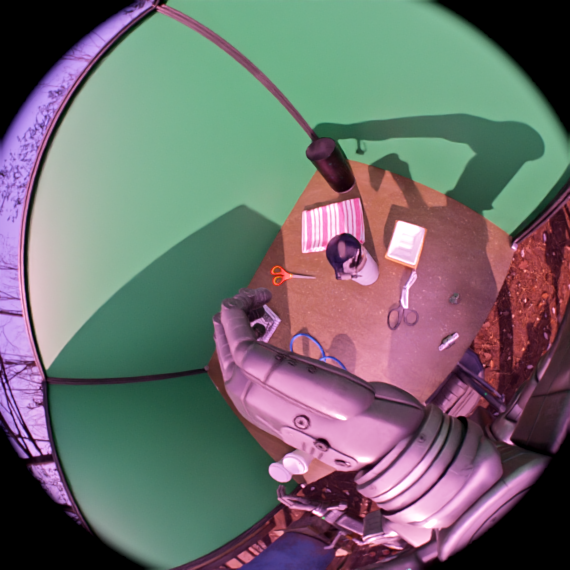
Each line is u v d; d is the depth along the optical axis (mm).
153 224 446
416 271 499
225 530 255
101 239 352
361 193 622
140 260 469
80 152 198
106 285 415
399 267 530
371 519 201
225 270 725
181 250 554
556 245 400
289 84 366
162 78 219
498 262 344
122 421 439
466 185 338
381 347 528
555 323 384
